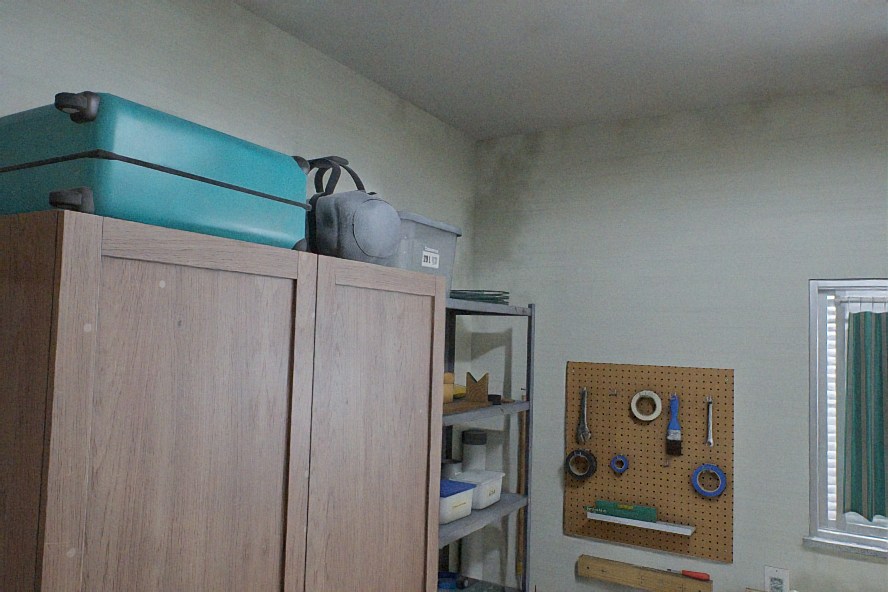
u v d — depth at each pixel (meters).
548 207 2.897
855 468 2.222
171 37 1.687
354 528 1.449
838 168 2.349
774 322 2.422
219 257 1.126
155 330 1.030
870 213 2.292
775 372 2.410
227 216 1.249
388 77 2.370
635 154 2.718
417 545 1.665
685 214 2.603
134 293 1.000
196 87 1.752
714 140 2.566
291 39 2.055
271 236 1.348
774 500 2.387
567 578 2.753
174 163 1.150
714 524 2.462
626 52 2.108
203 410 1.107
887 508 2.151
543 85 2.403
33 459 0.901
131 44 1.592
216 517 1.130
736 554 2.438
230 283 1.157
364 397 1.481
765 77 2.275
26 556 0.895
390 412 1.566
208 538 1.115
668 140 2.654
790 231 2.414
